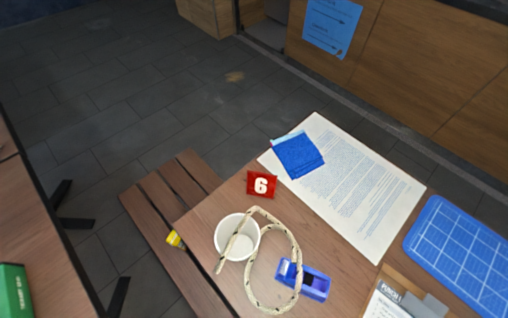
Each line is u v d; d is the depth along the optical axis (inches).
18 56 82.29
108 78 76.85
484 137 50.71
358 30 56.90
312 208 23.46
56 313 16.65
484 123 49.15
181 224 22.20
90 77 76.90
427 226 22.65
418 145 64.33
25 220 20.41
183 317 40.94
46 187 54.23
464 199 55.38
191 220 22.45
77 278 17.91
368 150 27.80
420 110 57.47
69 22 96.28
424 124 58.85
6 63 79.87
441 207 23.82
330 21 60.84
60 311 16.71
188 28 96.13
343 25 58.92
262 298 18.97
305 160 25.75
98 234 48.54
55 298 17.16
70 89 73.35
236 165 59.05
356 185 25.08
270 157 26.85
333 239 21.79
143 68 80.35
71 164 57.91
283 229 21.30
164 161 59.15
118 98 71.64
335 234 22.06
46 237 19.62
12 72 77.27
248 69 81.62
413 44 50.05
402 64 54.13
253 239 20.16
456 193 56.23
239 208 23.27
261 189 23.11
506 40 39.55
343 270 20.31
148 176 36.87
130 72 78.93
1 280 16.14
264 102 72.38
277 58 85.83
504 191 55.78
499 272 20.48
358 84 66.01
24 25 94.03
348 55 62.89
